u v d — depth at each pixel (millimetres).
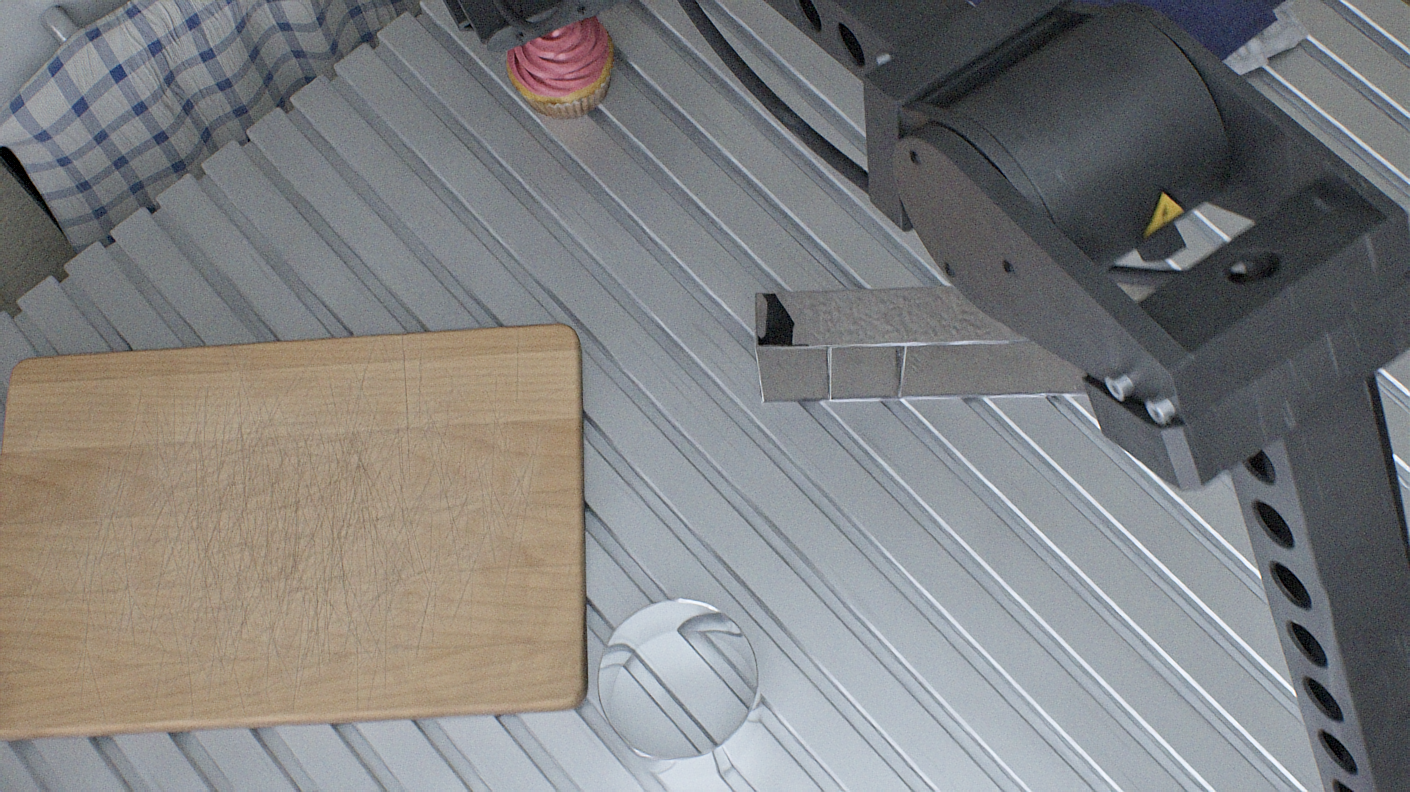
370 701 879
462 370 947
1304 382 467
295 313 988
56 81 1079
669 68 1034
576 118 1025
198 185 1026
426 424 936
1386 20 1011
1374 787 558
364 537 913
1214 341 450
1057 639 886
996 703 874
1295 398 468
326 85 1046
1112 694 873
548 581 897
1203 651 877
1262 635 878
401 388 945
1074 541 904
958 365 944
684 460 937
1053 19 545
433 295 986
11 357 990
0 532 929
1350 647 524
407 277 992
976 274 530
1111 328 464
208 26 1125
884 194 567
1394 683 540
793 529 917
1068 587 894
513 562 902
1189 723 863
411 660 886
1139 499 910
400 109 1036
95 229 1202
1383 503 504
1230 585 889
